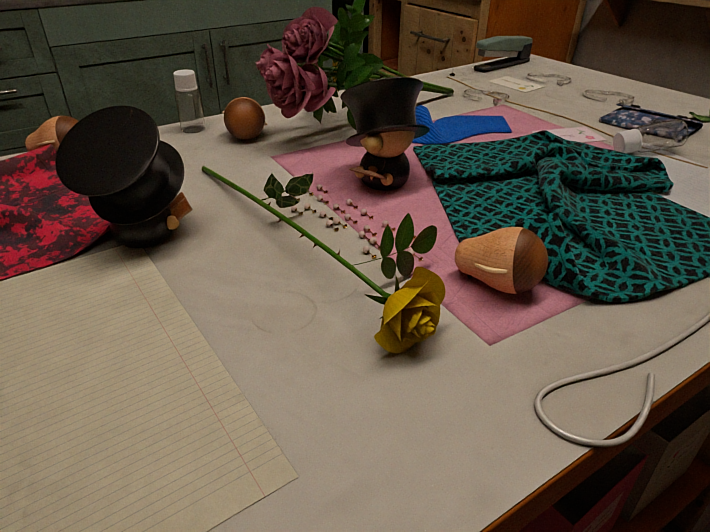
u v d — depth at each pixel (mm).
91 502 325
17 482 336
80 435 365
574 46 2286
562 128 836
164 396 392
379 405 385
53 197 644
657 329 453
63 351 431
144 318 464
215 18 2086
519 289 468
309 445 358
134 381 404
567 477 350
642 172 693
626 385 402
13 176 671
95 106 2005
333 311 472
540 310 473
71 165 495
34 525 314
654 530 957
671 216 600
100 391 396
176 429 368
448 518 316
